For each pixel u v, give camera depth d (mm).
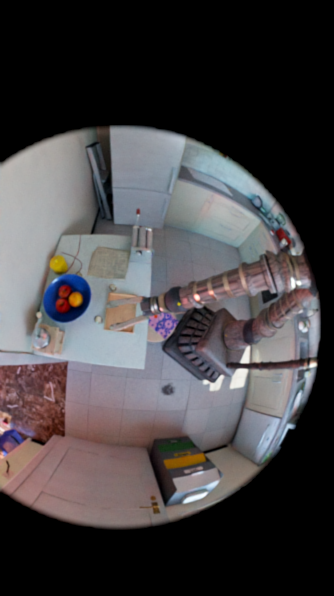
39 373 1527
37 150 233
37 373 1527
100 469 903
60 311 796
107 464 1012
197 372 1328
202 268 1718
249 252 1448
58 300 789
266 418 835
